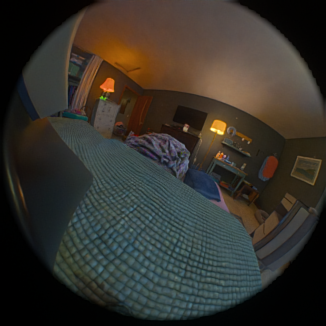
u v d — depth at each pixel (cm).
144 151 58.4
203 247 10.2
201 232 14.1
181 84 189.4
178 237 12.3
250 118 152.4
